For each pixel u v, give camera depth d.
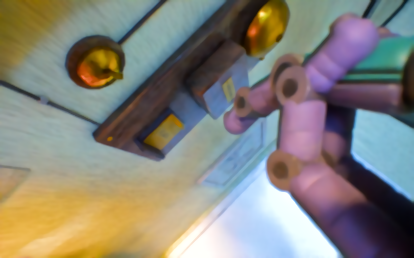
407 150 1.489
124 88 0.295
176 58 0.302
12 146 0.240
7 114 0.214
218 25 0.307
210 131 0.627
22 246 0.376
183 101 0.377
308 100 0.055
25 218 0.333
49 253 0.458
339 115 0.062
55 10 0.185
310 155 0.056
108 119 0.301
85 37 0.214
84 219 0.463
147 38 0.267
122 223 0.637
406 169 1.459
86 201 0.421
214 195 1.516
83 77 0.225
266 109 0.078
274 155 0.061
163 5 0.252
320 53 0.050
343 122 0.062
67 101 0.249
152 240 1.094
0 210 0.289
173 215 1.040
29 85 0.210
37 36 0.188
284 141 0.058
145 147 0.351
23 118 0.228
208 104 0.358
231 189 1.710
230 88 0.371
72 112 0.256
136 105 0.301
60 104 0.246
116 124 0.300
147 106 0.319
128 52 0.261
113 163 0.397
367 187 0.055
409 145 1.495
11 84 0.199
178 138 0.461
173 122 0.376
